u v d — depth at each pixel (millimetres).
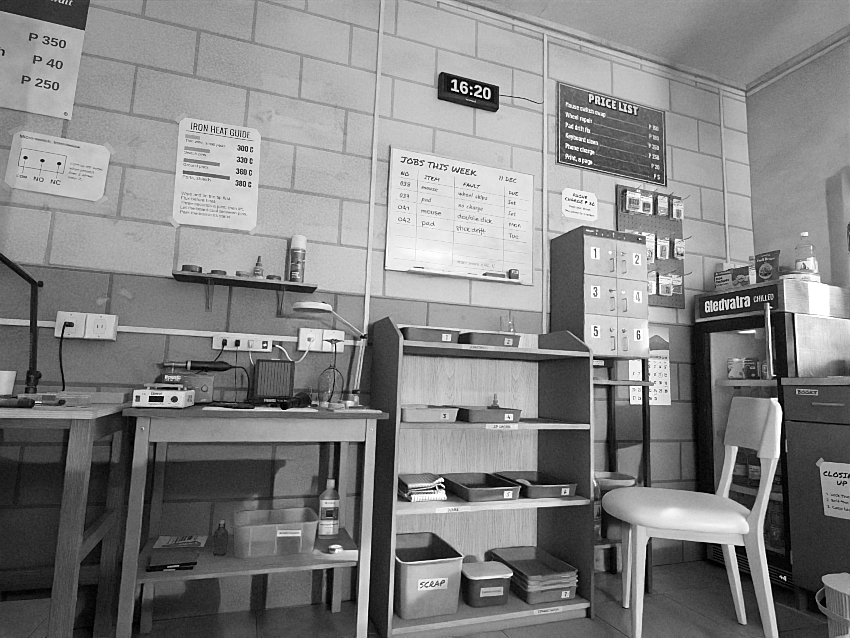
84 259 1775
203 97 1974
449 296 2241
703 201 2838
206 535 1814
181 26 1975
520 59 2512
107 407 1361
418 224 2215
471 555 2130
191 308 1877
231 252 1947
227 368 1779
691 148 2851
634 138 2703
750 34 2613
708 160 2888
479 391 2224
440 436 2140
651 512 1646
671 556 2500
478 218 2320
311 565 1495
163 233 1873
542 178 2480
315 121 2118
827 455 1930
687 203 2793
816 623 1880
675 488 2553
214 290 1911
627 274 2264
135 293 1819
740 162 2979
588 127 2603
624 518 1698
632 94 2742
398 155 2218
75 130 1809
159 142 1902
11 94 1747
